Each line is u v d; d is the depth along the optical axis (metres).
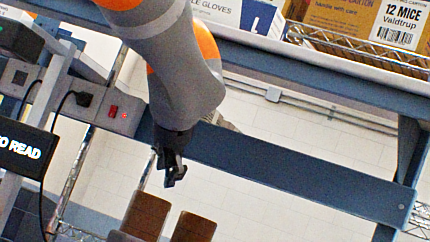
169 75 1.687
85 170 9.681
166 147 1.940
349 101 2.212
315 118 9.309
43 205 3.041
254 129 9.459
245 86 9.593
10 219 2.967
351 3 2.665
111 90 2.385
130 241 1.758
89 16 2.187
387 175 8.981
